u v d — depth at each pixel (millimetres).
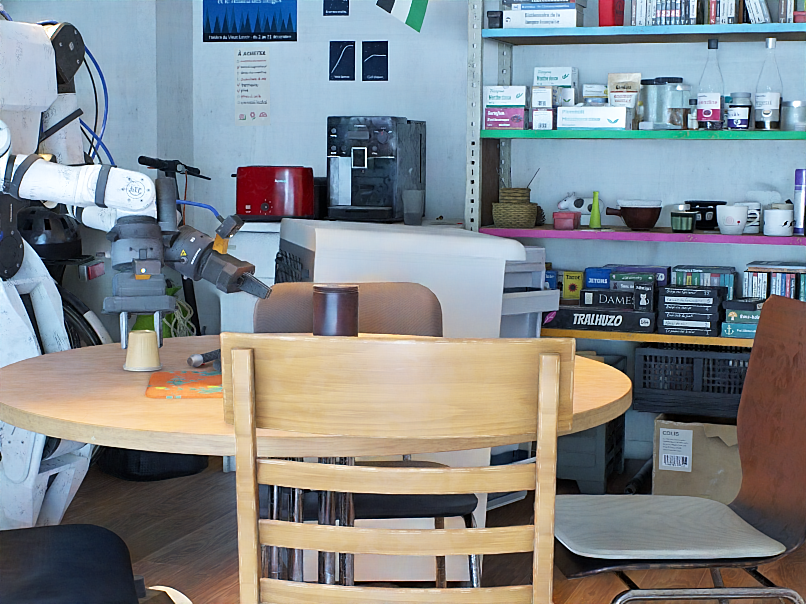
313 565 3522
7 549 2299
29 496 2643
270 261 4768
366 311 3074
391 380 1609
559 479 4864
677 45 5004
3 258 2691
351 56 5403
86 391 2206
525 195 4723
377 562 3561
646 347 4694
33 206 4443
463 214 5322
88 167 2430
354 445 1885
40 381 2295
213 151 5633
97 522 4255
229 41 5561
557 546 2499
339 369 1612
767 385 2672
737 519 2592
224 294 4837
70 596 2035
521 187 5238
